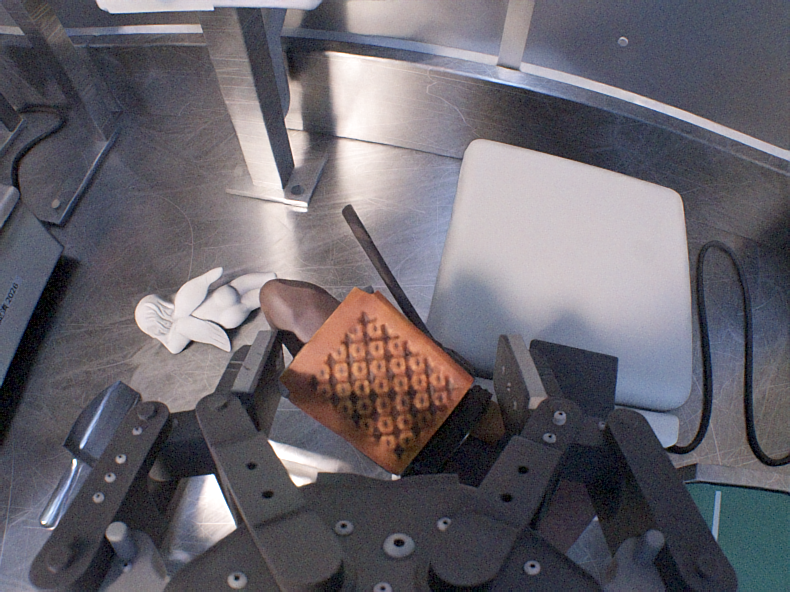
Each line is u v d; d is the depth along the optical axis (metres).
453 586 0.068
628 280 0.230
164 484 0.116
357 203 0.412
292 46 0.361
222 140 0.447
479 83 0.351
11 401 0.328
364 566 0.080
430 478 0.102
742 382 0.340
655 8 0.266
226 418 0.115
